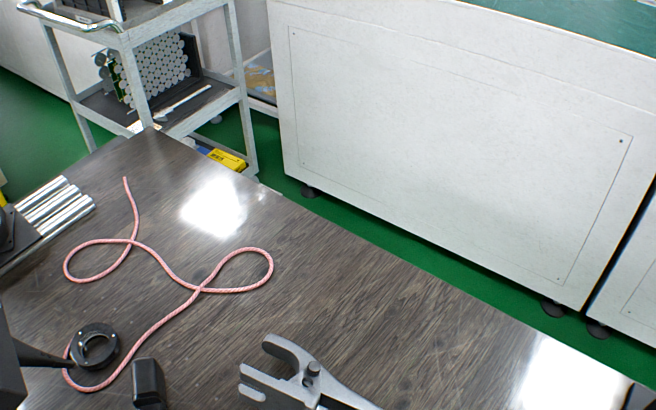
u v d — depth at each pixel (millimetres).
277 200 763
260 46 2493
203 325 600
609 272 1252
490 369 546
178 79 1603
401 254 1697
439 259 1676
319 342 581
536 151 1156
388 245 1729
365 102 1404
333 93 1459
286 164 1818
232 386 540
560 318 1479
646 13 1034
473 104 1189
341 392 501
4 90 2707
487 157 1258
